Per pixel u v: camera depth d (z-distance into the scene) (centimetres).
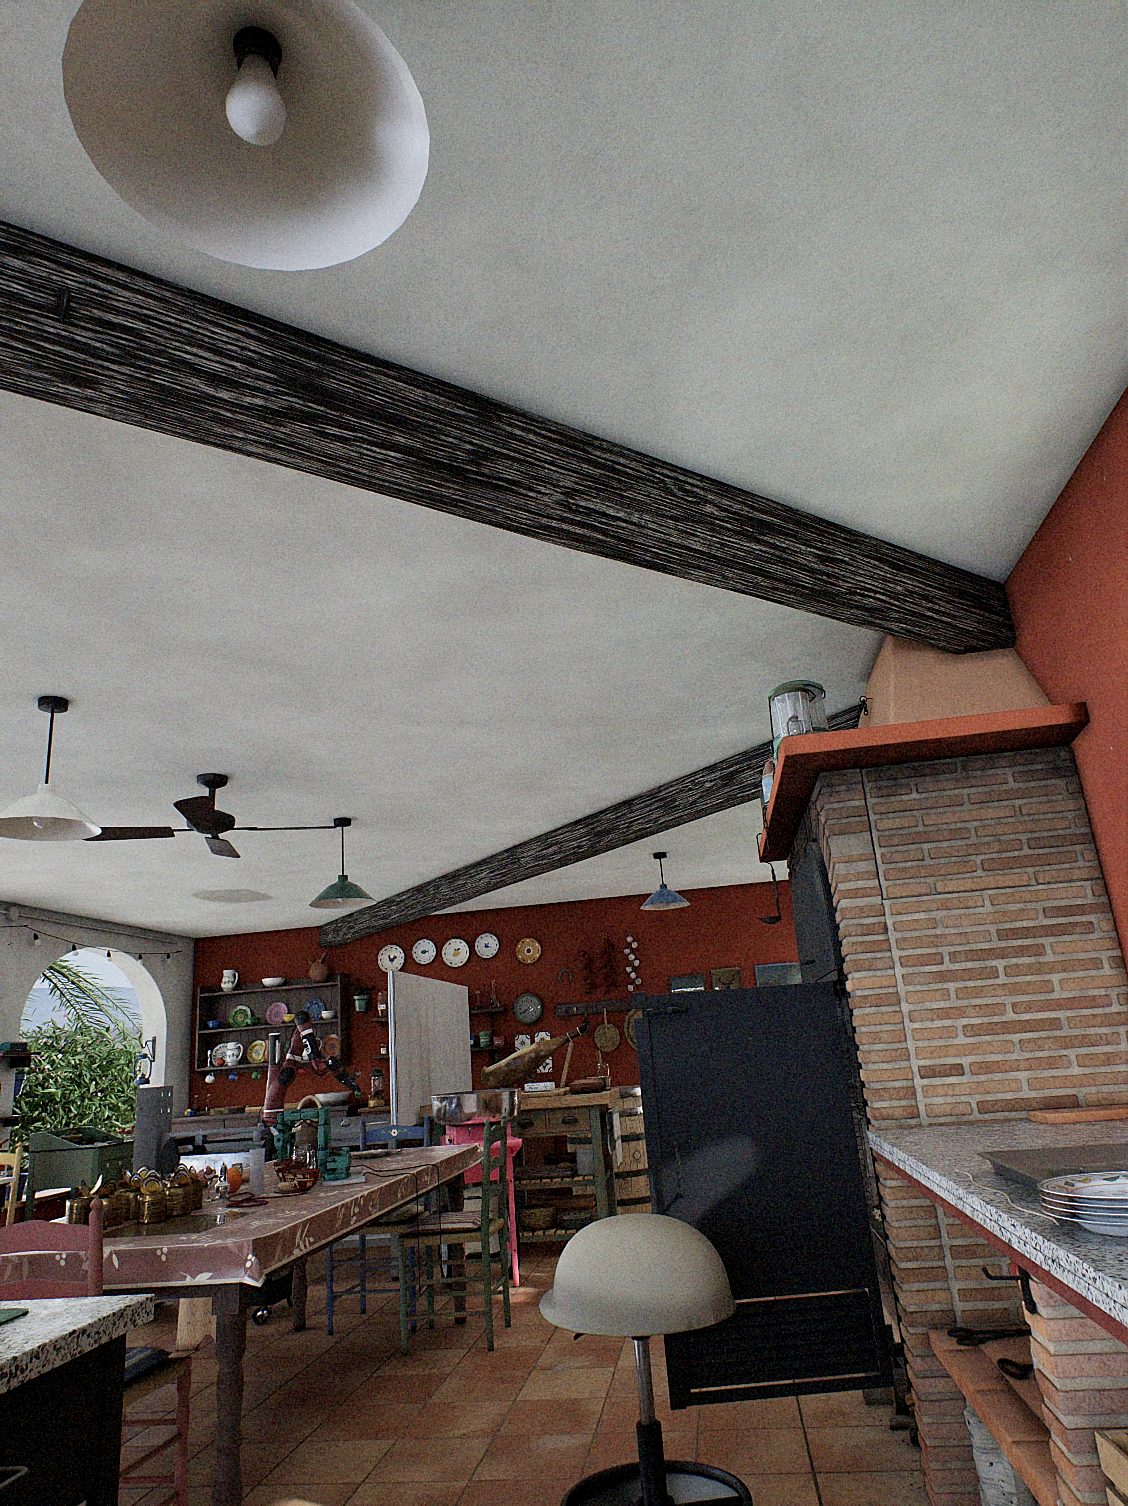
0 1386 96.8
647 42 124.6
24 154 132.9
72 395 151.9
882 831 253.0
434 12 119.0
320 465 174.1
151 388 151.9
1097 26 127.0
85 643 279.8
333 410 166.4
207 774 406.8
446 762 417.9
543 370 182.9
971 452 220.2
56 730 345.3
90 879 594.6
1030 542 263.5
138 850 530.9
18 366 145.2
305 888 678.7
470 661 313.9
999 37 127.5
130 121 95.8
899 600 252.8
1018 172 148.1
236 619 272.5
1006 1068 232.1
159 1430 336.1
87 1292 229.6
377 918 756.0
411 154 99.0
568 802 501.2
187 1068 837.1
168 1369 250.3
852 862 251.9
